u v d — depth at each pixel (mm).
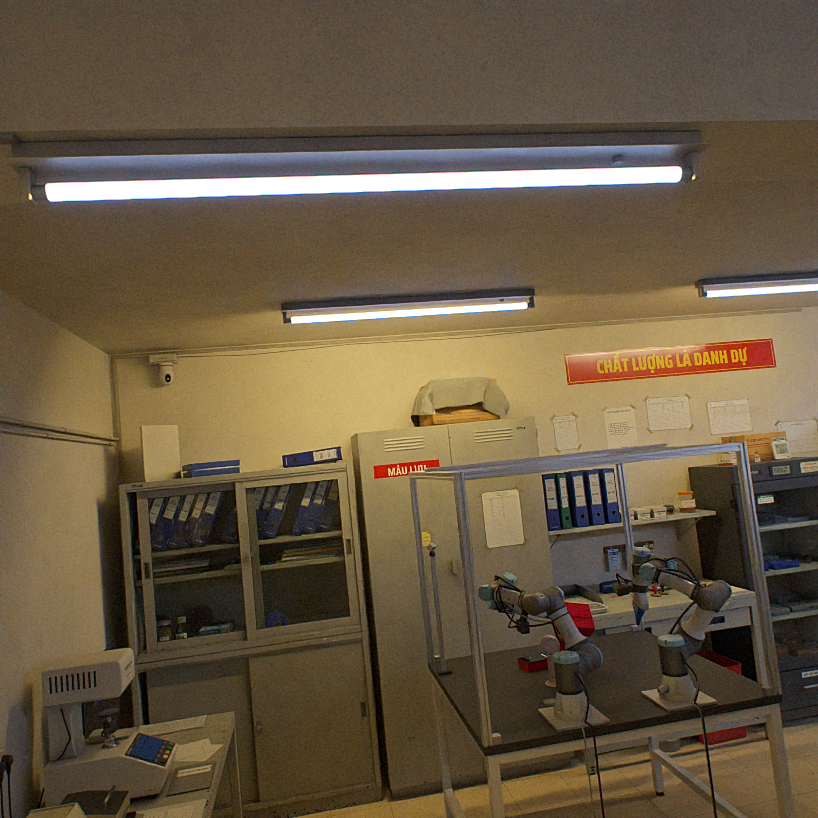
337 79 1129
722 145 1351
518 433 3653
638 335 4317
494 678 2778
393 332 3975
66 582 2828
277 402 3902
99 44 1070
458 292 3161
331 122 1120
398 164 1204
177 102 1081
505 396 3761
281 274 2590
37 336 2743
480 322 3939
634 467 4224
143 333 3348
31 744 2354
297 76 1118
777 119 1264
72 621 2858
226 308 3022
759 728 3773
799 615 3879
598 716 2259
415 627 3461
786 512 4267
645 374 4295
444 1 1176
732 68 1258
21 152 1065
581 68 1207
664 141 1256
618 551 4135
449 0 1177
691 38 1250
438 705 3040
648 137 1251
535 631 3561
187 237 2100
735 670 3693
